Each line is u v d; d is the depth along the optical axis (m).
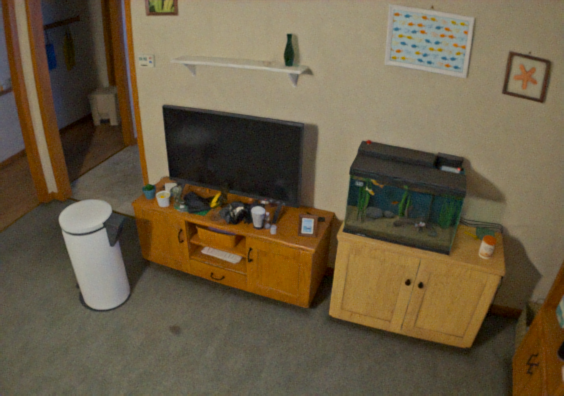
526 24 1.828
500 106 2.096
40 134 3.657
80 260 2.505
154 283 3.003
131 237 3.479
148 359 2.407
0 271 3.003
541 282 2.461
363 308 2.547
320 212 2.811
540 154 2.114
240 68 2.597
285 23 2.351
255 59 2.531
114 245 2.585
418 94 2.258
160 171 3.264
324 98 2.488
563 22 1.729
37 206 3.869
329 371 2.363
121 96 4.789
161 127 3.055
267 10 2.350
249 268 2.746
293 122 2.457
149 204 2.874
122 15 4.345
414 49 2.139
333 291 2.560
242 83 2.643
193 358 2.434
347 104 2.451
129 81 4.769
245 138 2.607
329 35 2.291
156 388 2.227
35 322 2.581
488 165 2.278
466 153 2.302
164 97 2.918
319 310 2.802
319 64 2.398
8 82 4.433
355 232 2.345
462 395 2.147
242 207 2.783
